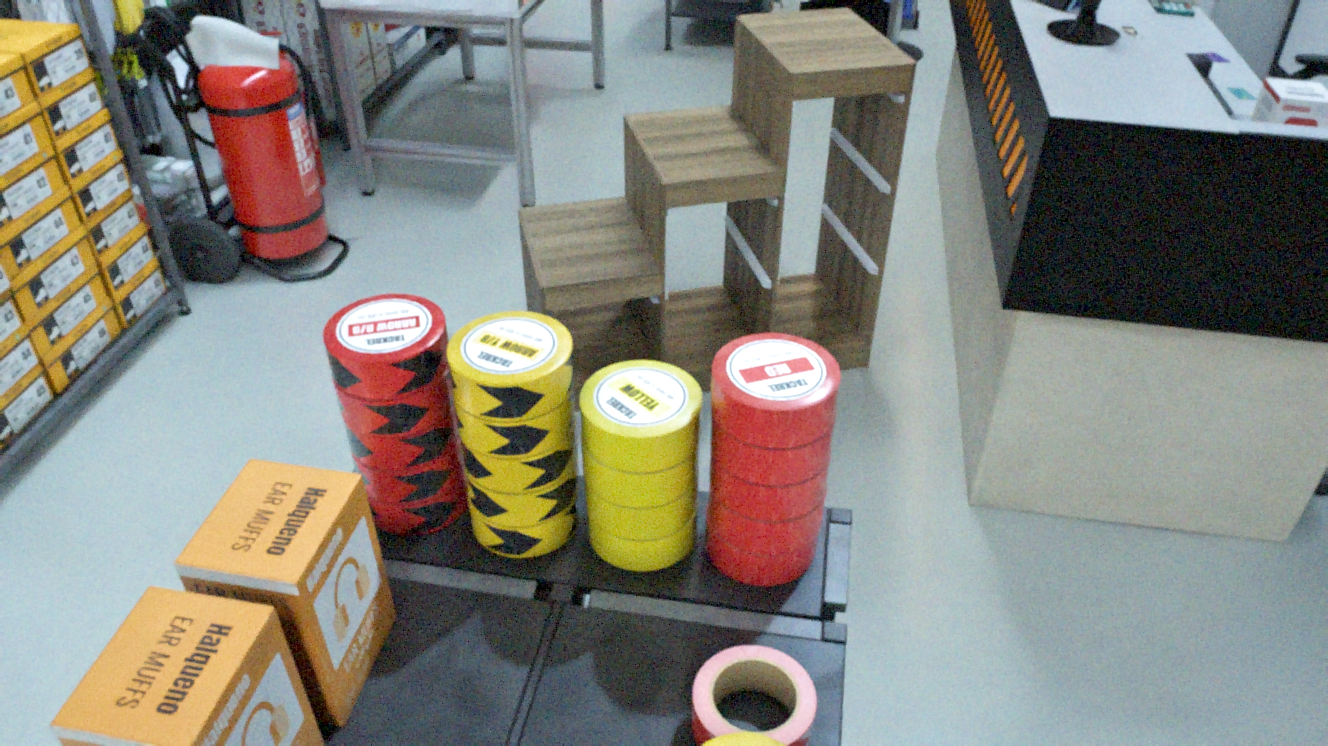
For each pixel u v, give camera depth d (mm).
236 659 731
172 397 2869
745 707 933
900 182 3987
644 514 1011
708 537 1066
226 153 3109
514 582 1053
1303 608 2282
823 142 4279
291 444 2713
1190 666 2155
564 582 1054
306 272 3415
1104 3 2432
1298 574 2365
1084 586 2337
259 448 2699
